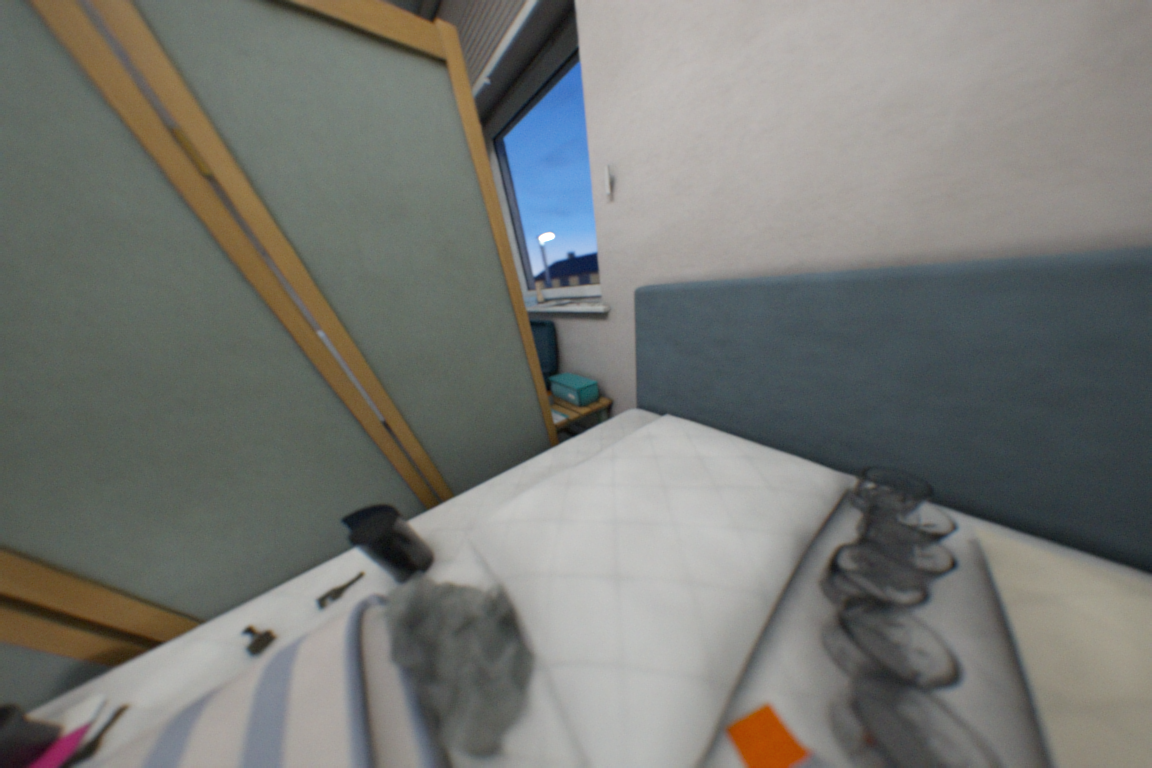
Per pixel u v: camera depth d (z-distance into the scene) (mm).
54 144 300
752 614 317
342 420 570
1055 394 369
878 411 514
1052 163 337
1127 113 297
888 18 368
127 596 402
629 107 642
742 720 281
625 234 805
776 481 476
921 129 389
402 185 510
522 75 960
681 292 685
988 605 355
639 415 942
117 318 351
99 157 320
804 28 419
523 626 381
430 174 530
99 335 344
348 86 429
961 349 408
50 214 306
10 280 298
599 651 287
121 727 323
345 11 398
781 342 577
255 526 501
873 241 469
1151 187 305
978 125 358
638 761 227
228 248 402
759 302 571
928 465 498
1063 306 336
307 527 564
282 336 473
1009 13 315
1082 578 310
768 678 311
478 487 667
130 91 321
